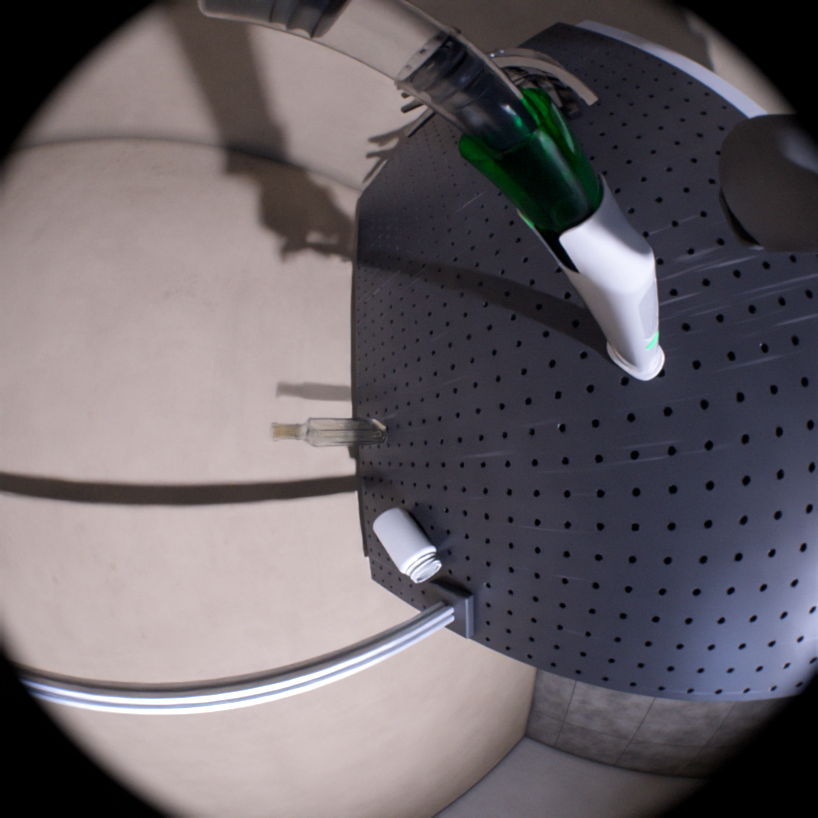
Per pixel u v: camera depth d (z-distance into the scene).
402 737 0.329
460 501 0.246
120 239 0.209
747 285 0.061
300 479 0.398
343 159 0.494
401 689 0.388
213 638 0.224
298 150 0.432
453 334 0.263
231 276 0.365
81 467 0.162
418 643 0.454
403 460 0.322
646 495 0.119
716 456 0.084
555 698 0.633
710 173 0.055
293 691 0.108
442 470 0.268
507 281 0.211
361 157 0.497
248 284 0.387
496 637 0.190
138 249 0.239
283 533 0.357
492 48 0.186
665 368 0.114
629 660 0.091
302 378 0.434
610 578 0.126
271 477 0.367
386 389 0.359
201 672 0.181
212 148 0.318
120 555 0.175
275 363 0.405
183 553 0.246
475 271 0.240
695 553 0.083
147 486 0.235
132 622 0.145
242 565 0.300
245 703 0.082
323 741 0.230
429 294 0.296
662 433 0.115
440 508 0.267
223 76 0.152
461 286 0.255
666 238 0.100
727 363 0.080
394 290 0.357
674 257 0.099
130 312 0.239
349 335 0.513
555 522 0.169
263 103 0.265
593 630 0.123
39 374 0.113
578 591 0.142
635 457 0.136
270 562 0.330
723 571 0.063
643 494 0.121
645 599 0.101
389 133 0.431
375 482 0.375
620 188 0.117
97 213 0.158
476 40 0.171
